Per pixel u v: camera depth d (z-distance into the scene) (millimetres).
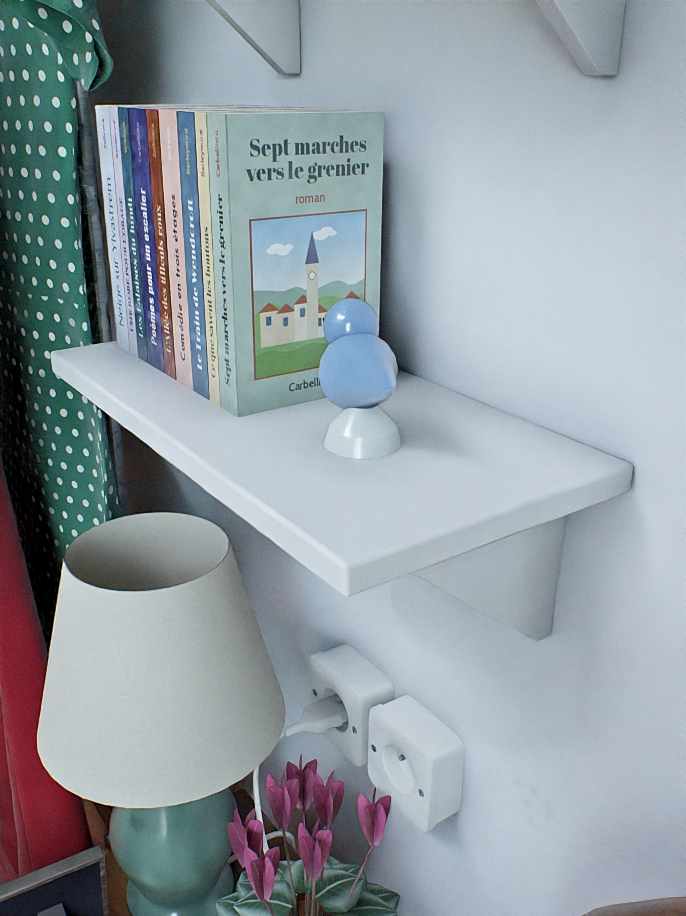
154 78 875
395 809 808
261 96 724
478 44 519
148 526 736
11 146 751
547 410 541
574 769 594
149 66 878
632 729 542
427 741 692
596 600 543
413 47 565
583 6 418
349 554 396
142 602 619
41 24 635
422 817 702
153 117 557
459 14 526
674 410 466
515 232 530
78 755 649
